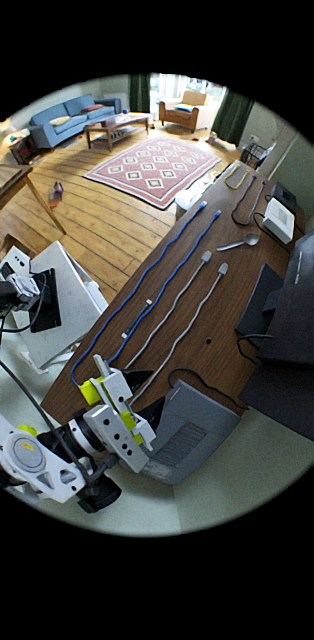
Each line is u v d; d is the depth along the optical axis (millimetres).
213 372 363
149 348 376
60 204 1335
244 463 238
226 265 410
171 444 275
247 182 509
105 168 1439
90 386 202
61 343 456
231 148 1684
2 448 62
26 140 1336
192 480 315
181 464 260
